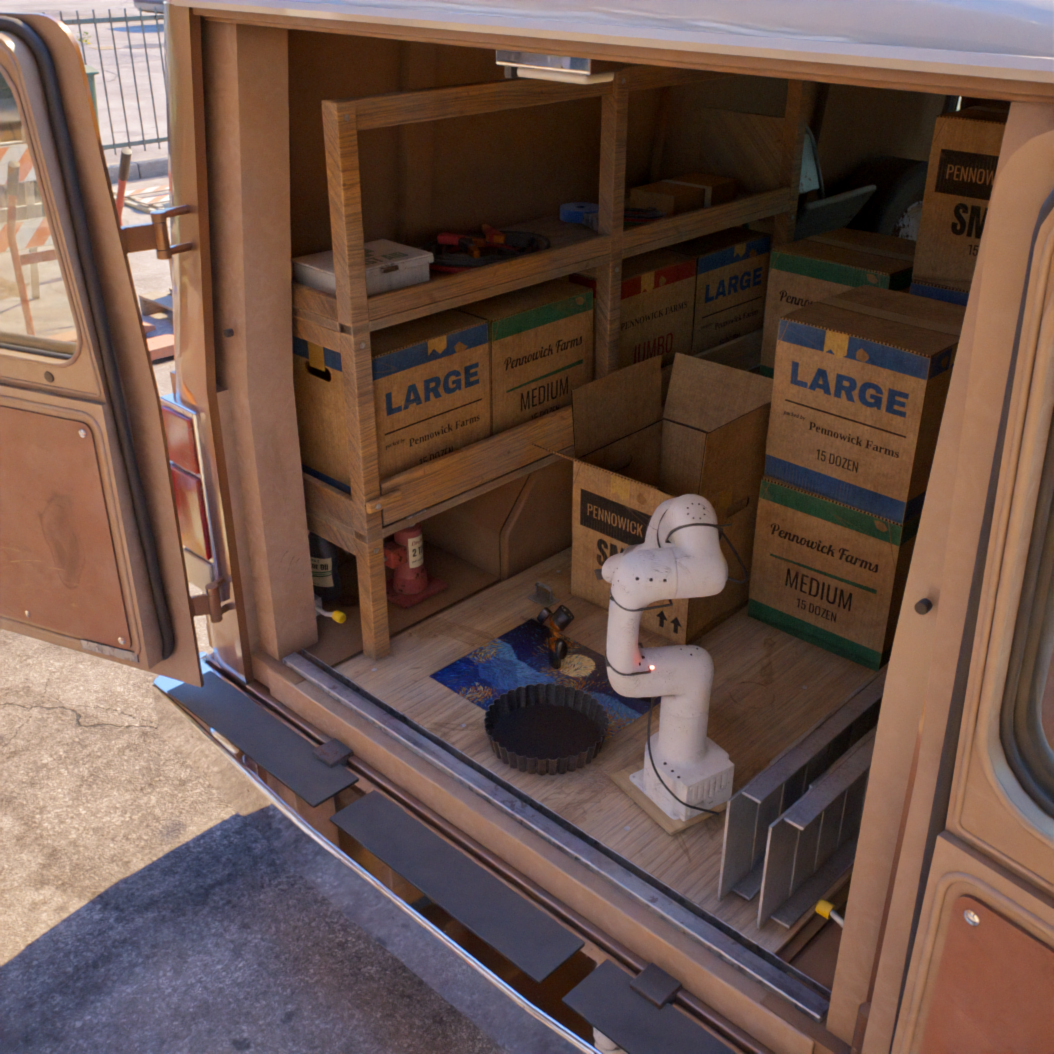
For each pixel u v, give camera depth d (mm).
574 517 2492
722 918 1746
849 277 2596
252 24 1804
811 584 2362
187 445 2190
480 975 1770
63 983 2279
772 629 2463
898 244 2762
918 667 1287
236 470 2220
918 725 1310
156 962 2326
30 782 2811
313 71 2183
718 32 1217
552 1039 1689
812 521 2307
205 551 2288
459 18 1443
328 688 2267
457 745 2111
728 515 2595
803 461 2280
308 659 2376
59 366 2051
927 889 1120
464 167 2569
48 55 1774
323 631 2470
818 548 2320
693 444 2597
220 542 2277
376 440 2157
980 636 976
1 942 2370
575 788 2007
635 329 2693
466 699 2236
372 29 1588
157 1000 2244
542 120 2688
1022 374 854
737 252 2902
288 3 1666
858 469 2196
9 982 2281
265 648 2394
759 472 2399
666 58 1276
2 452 2201
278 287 2079
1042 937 1026
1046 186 841
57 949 2355
